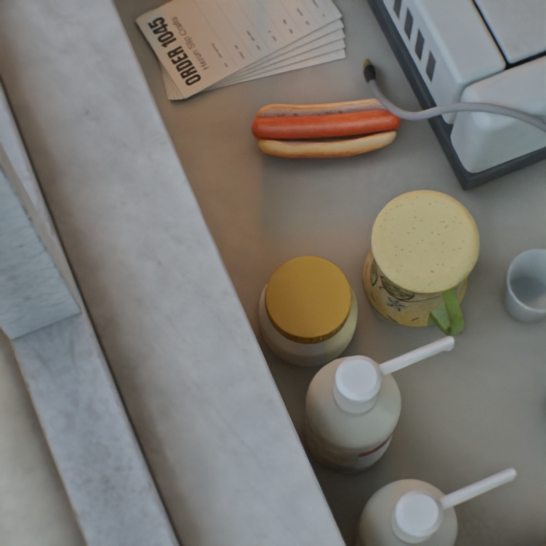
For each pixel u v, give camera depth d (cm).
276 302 101.4
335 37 117.0
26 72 93.8
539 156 111.5
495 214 112.0
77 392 81.9
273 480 84.5
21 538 39.4
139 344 87.3
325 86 115.8
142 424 85.6
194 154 113.6
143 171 91.3
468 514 103.7
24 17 95.3
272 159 113.5
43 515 46.4
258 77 115.9
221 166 113.3
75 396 81.8
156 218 90.2
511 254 110.8
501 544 103.0
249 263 110.5
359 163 113.4
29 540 40.8
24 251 70.2
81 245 89.6
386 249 100.3
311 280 102.0
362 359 86.9
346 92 115.6
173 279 88.8
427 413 106.4
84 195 90.7
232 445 85.2
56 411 67.2
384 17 114.7
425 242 100.5
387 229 100.8
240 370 86.8
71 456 65.4
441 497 91.3
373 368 86.7
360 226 111.6
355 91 115.6
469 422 106.2
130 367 86.8
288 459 84.9
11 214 65.1
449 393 106.9
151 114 92.7
